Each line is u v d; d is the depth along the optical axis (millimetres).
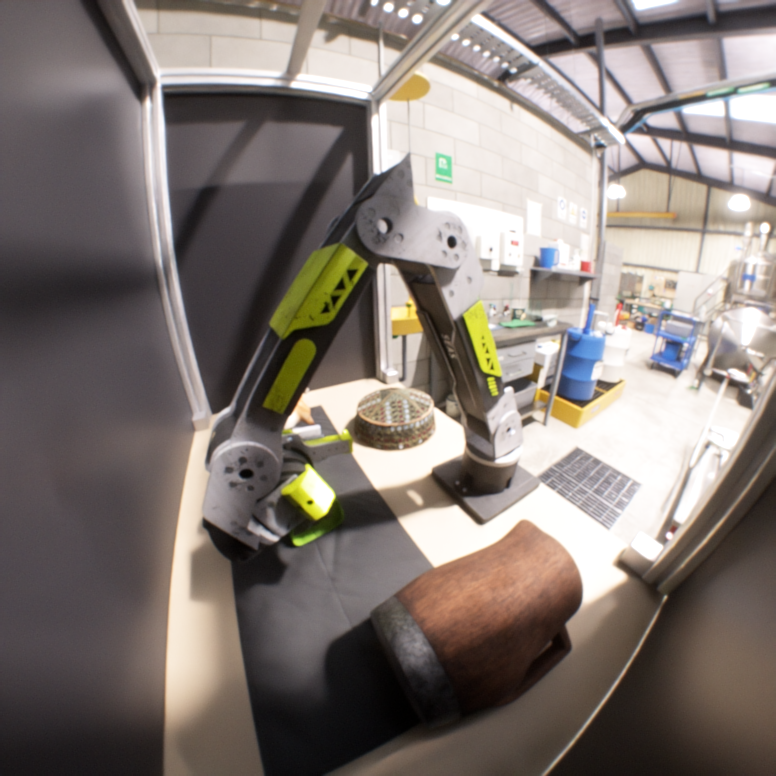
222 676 173
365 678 188
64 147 145
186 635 203
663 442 1748
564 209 2139
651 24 1629
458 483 422
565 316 2721
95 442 205
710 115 2752
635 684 118
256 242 586
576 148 1937
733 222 5065
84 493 167
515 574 181
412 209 179
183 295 546
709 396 2409
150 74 269
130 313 337
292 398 187
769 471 121
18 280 116
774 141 2196
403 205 175
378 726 147
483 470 389
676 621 140
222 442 179
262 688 170
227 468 176
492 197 1732
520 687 156
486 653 131
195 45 636
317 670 193
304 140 529
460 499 406
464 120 1391
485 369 284
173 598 240
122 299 310
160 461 361
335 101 512
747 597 78
